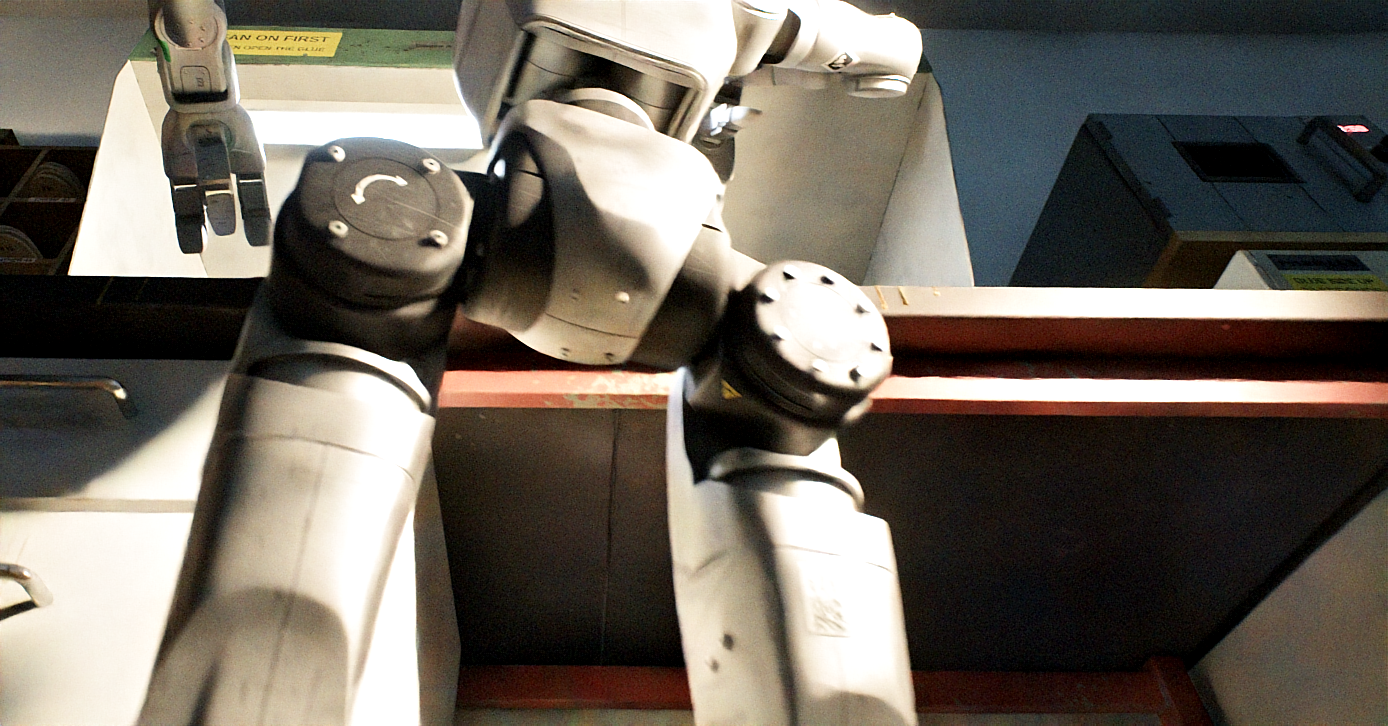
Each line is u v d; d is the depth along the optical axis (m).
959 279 1.253
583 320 0.459
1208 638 1.144
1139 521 0.958
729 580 0.415
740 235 1.584
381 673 0.664
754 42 0.791
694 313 0.468
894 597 0.411
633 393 0.753
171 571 0.619
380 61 1.368
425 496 0.848
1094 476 0.904
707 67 0.595
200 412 0.719
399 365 0.417
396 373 0.399
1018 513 0.948
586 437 0.867
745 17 0.774
